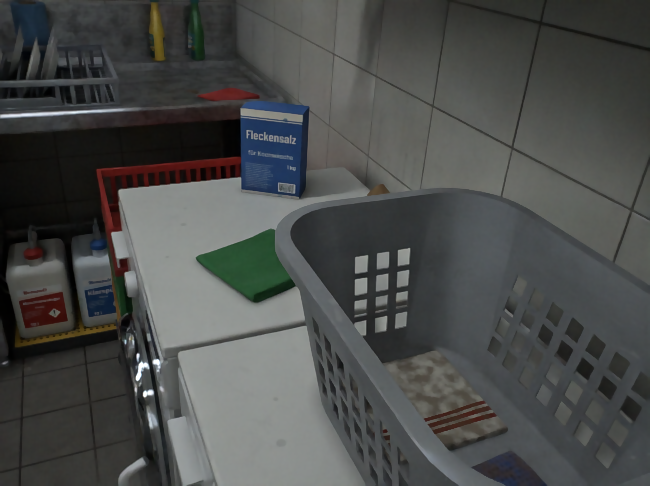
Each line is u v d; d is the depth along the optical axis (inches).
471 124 42.41
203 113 71.70
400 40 49.63
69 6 84.22
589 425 27.08
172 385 35.48
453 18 42.63
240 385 31.70
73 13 84.83
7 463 65.99
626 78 30.16
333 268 31.30
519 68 37.16
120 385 77.78
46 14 81.45
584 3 31.90
